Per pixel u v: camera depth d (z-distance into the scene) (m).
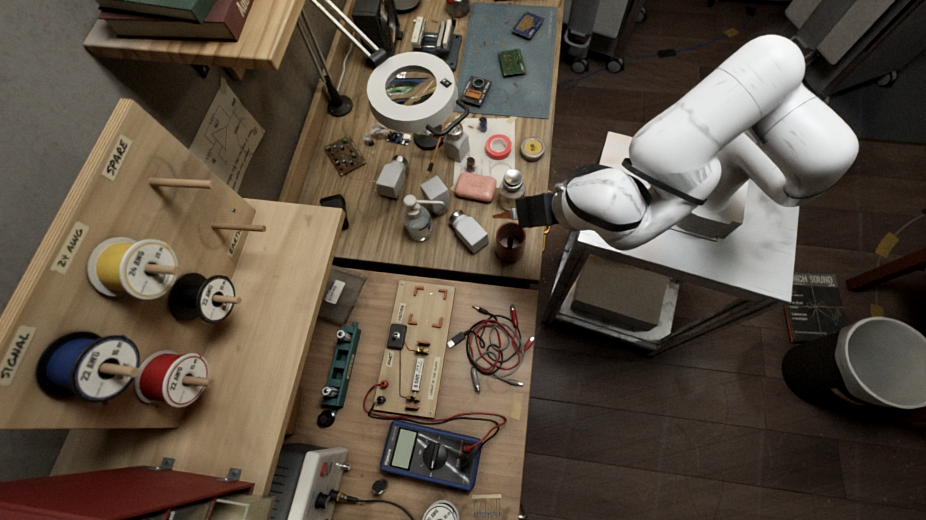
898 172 1.893
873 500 1.443
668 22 2.263
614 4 1.738
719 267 0.907
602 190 0.531
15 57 0.456
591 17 1.816
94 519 0.322
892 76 2.004
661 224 0.552
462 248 0.959
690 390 1.590
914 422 1.526
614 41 1.996
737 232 0.935
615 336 1.534
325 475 0.706
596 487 1.484
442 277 1.035
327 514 0.740
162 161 0.483
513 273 0.933
